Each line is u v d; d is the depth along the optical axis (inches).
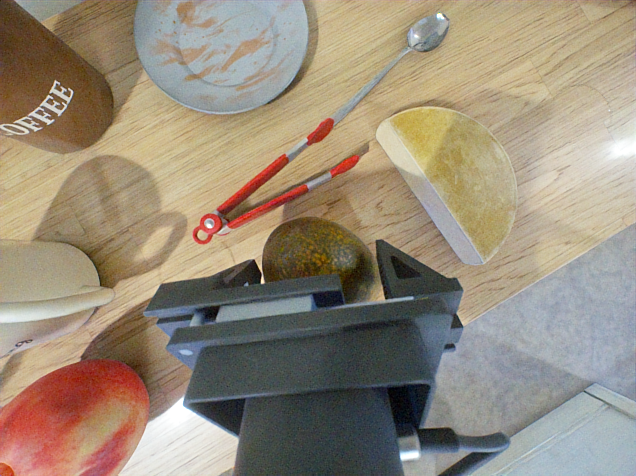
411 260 5.30
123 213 8.42
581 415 41.12
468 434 43.44
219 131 8.63
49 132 7.25
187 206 8.49
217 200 8.53
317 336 3.49
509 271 8.72
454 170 7.60
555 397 44.13
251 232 8.52
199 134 8.60
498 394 43.87
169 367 8.26
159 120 8.58
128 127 8.54
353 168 8.71
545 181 8.89
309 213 8.60
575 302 44.92
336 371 3.10
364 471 2.61
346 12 8.93
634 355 44.84
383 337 3.30
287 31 8.36
